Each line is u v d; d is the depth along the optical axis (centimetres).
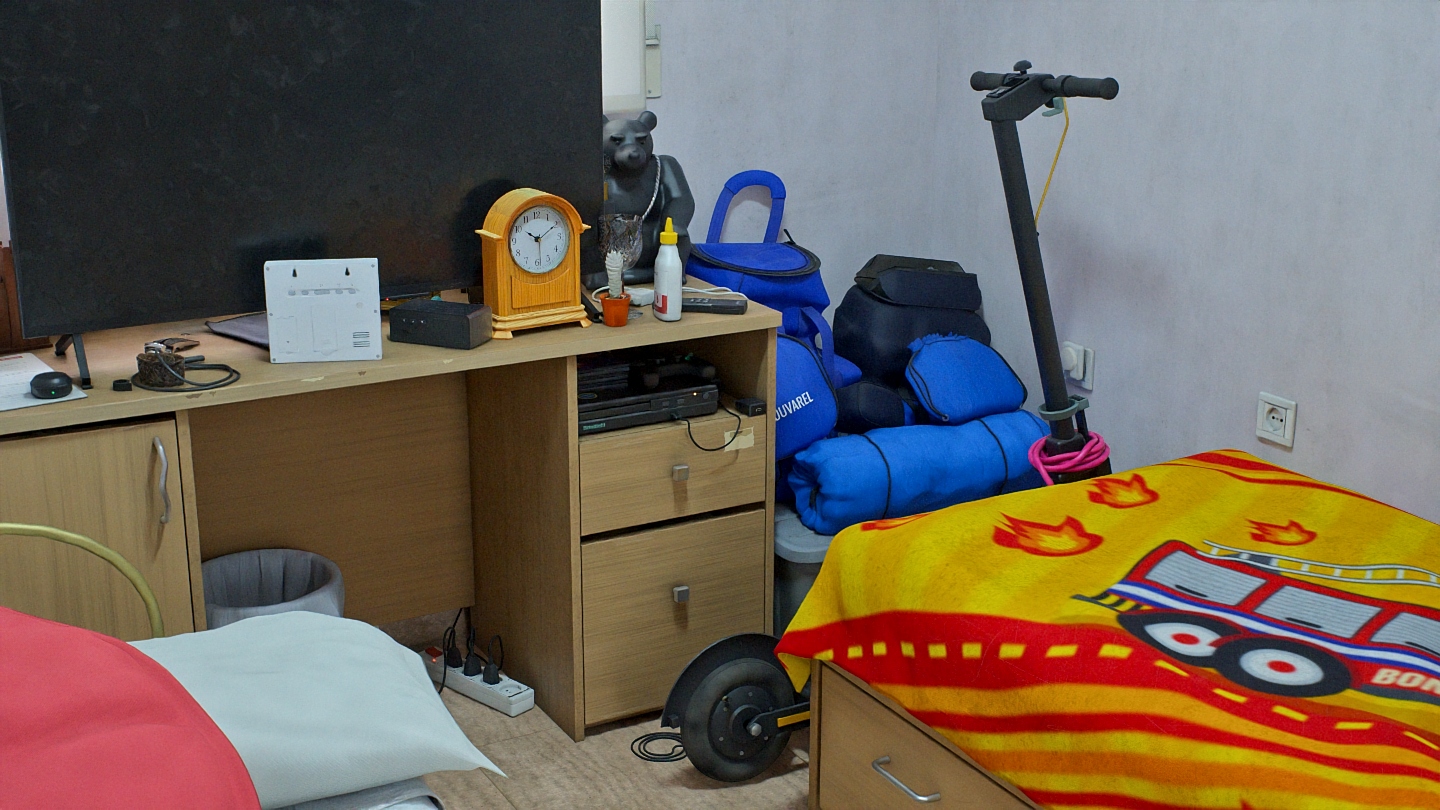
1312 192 297.2
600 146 309.0
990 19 364.7
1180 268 326.8
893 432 341.5
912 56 378.9
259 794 199.5
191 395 263.9
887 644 261.8
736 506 333.0
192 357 278.5
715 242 360.2
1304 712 214.1
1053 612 240.9
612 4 333.0
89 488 261.2
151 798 174.8
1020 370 372.3
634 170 323.7
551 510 310.1
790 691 303.3
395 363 279.7
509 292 294.6
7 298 283.2
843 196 379.2
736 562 322.9
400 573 341.4
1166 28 321.4
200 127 274.3
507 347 289.3
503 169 301.1
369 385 328.5
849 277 385.3
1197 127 318.1
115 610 267.8
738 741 298.3
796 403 334.2
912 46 378.2
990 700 241.4
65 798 170.6
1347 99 288.1
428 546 342.9
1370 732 205.8
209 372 274.3
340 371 275.2
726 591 323.5
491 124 298.0
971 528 268.4
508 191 302.6
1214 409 324.3
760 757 301.8
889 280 359.9
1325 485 287.2
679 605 319.1
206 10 270.4
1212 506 283.3
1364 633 236.0
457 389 337.5
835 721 279.7
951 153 382.6
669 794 298.1
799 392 334.3
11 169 262.3
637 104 341.2
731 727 297.0
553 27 299.1
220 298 282.7
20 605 260.5
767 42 360.5
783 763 308.6
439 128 293.6
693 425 311.4
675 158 336.7
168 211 275.2
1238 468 300.8
